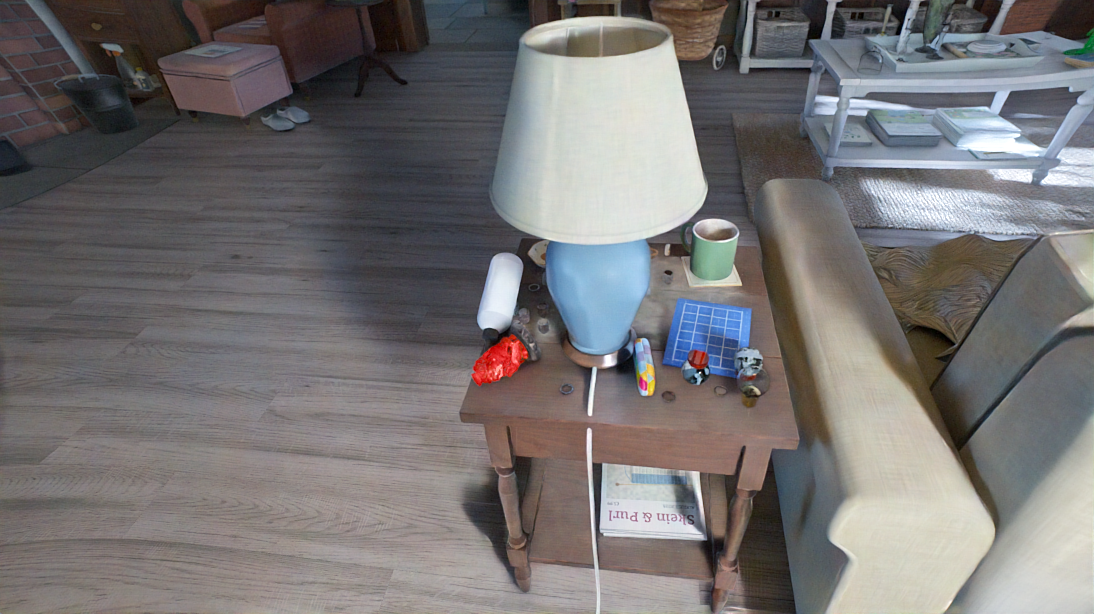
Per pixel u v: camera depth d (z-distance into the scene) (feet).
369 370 6.242
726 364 3.187
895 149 8.893
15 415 5.995
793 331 3.572
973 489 2.628
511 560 4.009
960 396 2.963
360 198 9.316
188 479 5.243
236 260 8.057
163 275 7.853
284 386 6.114
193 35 14.960
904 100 11.596
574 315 2.975
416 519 4.842
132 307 7.318
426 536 4.719
